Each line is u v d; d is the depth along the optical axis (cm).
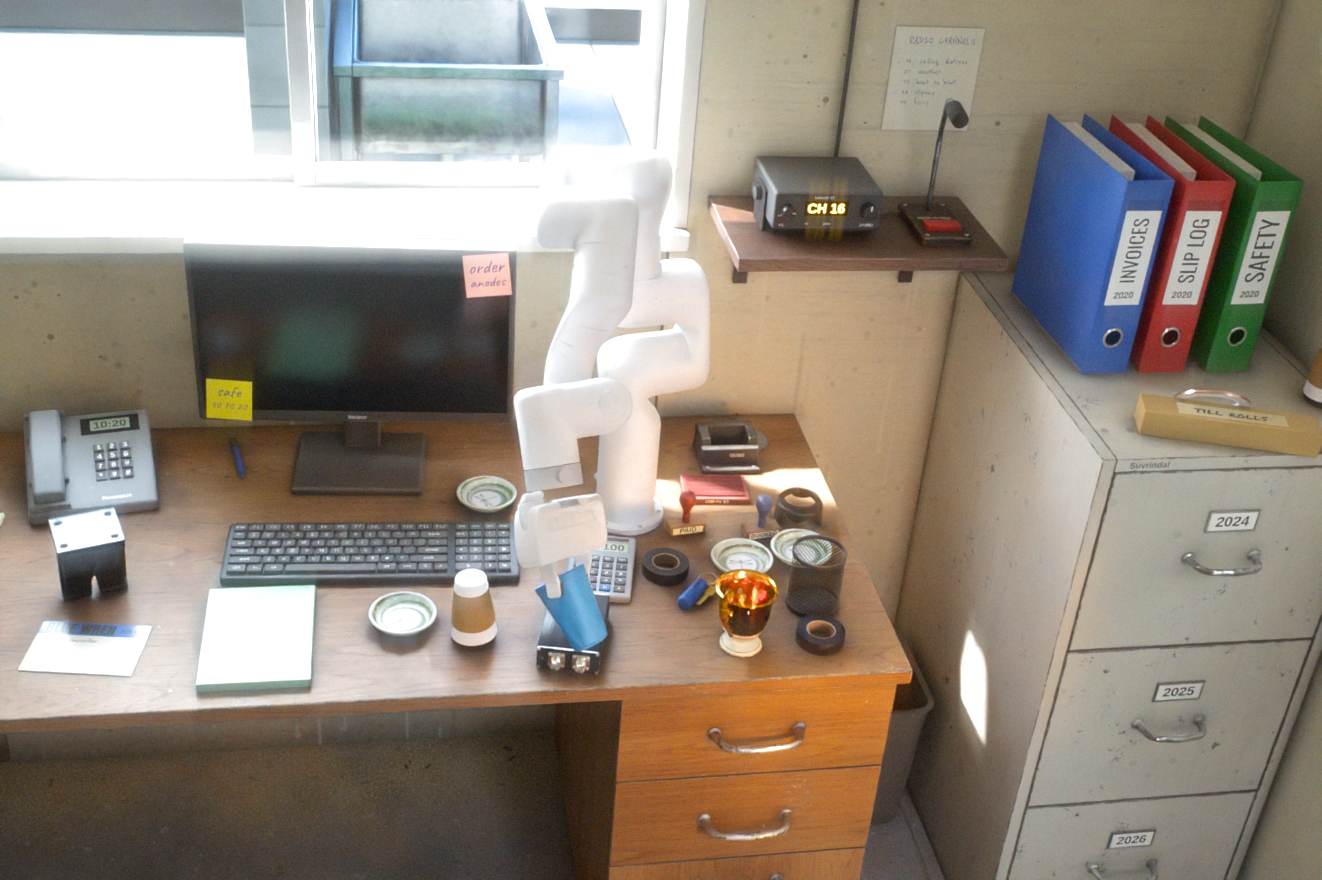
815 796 230.9
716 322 266.3
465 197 259.9
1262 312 238.7
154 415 257.4
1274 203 228.5
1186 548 228.2
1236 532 228.2
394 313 236.6
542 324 260.7
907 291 269.5
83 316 246.1
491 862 279.5
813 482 258.8
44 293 243.0
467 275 234.4
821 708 221.7
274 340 237.0
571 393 199.3
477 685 208.5
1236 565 231.7
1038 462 238.4
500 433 264.8
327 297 234.1
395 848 280.7
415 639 215.9
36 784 287.6
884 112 250.7
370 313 236.2
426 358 241.2
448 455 257.6
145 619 215.3
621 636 219.8
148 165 254.8
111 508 219.0
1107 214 228.4
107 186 252.9
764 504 239.4
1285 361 247.8
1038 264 251.6
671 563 235.2
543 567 196.1
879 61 246.3
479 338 240.2
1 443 250.7
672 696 213.1
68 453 240.2
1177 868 266.8
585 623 199.1
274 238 230.9
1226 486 223.2
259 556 226.2
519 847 283.1
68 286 243.1
